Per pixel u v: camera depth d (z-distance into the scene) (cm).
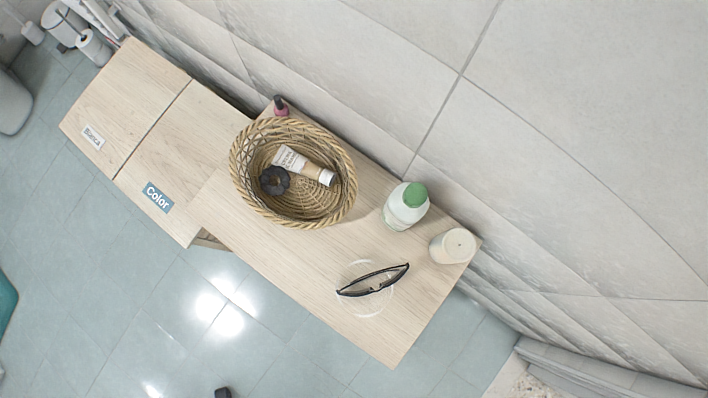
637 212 32.0
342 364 147.9
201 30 71.2
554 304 78.7
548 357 120.9
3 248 152.3
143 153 93.4
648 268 38.3
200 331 149.0
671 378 63.0
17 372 141.4
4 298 146.3
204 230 94.2
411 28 32.8
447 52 32.6
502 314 136.3
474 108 37.6
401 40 35.4
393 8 31.7
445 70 35.2
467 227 74.0
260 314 150.8
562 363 110.9
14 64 170.8
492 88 32.8
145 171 92.6
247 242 72.1
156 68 97.8
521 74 28.6
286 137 75.8
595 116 26.4
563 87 26.4
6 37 156.7
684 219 27.1
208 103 96.0
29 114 164.1
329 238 72.5
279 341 149.1
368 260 71.9
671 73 18.0
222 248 114.3
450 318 151.6
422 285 71.2
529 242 58.5
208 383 145.2
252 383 145.8
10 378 140.5
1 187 157.8
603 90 23.6
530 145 36.3
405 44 35.6
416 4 29.4
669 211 28.1
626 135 25.4
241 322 150.1
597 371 92.3
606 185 32.7
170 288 151.7
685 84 17.7
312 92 64.3
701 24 13.8
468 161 49.1
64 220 155.6
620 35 18.8
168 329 148.7
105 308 149.3
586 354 100.0
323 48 47.2
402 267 71.8
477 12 25.9
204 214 72.9
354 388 146.2
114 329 147.8
